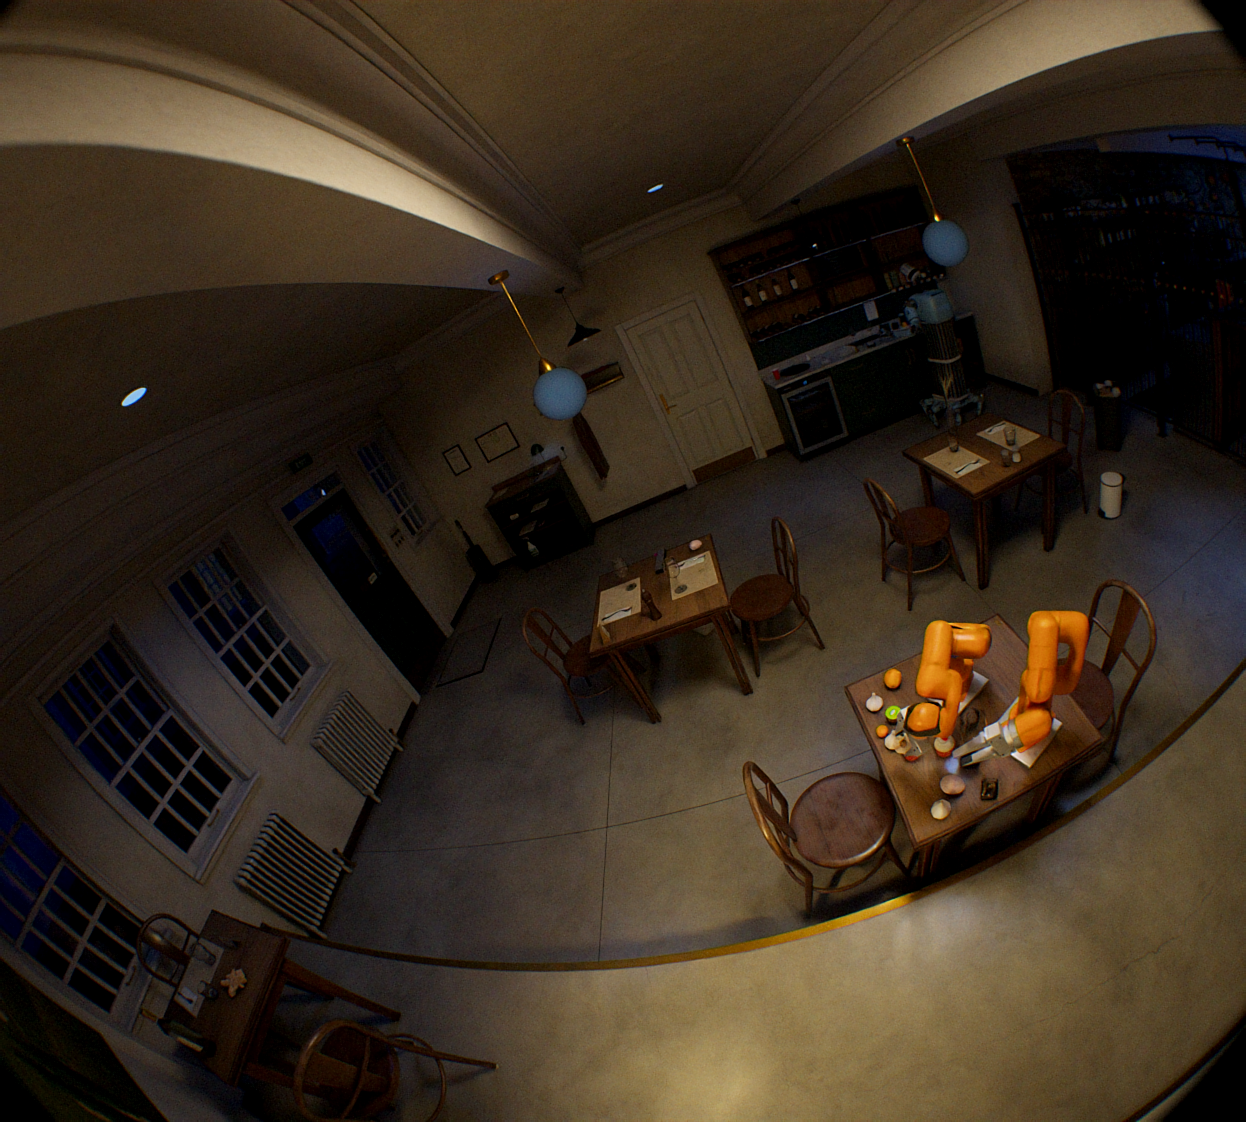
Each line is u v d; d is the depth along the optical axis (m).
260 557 3.277
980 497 2.090
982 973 0.750
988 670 1.316
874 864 1.559
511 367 5.322
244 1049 0.667
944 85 1.036
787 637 3.030
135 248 0.364
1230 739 0.589
